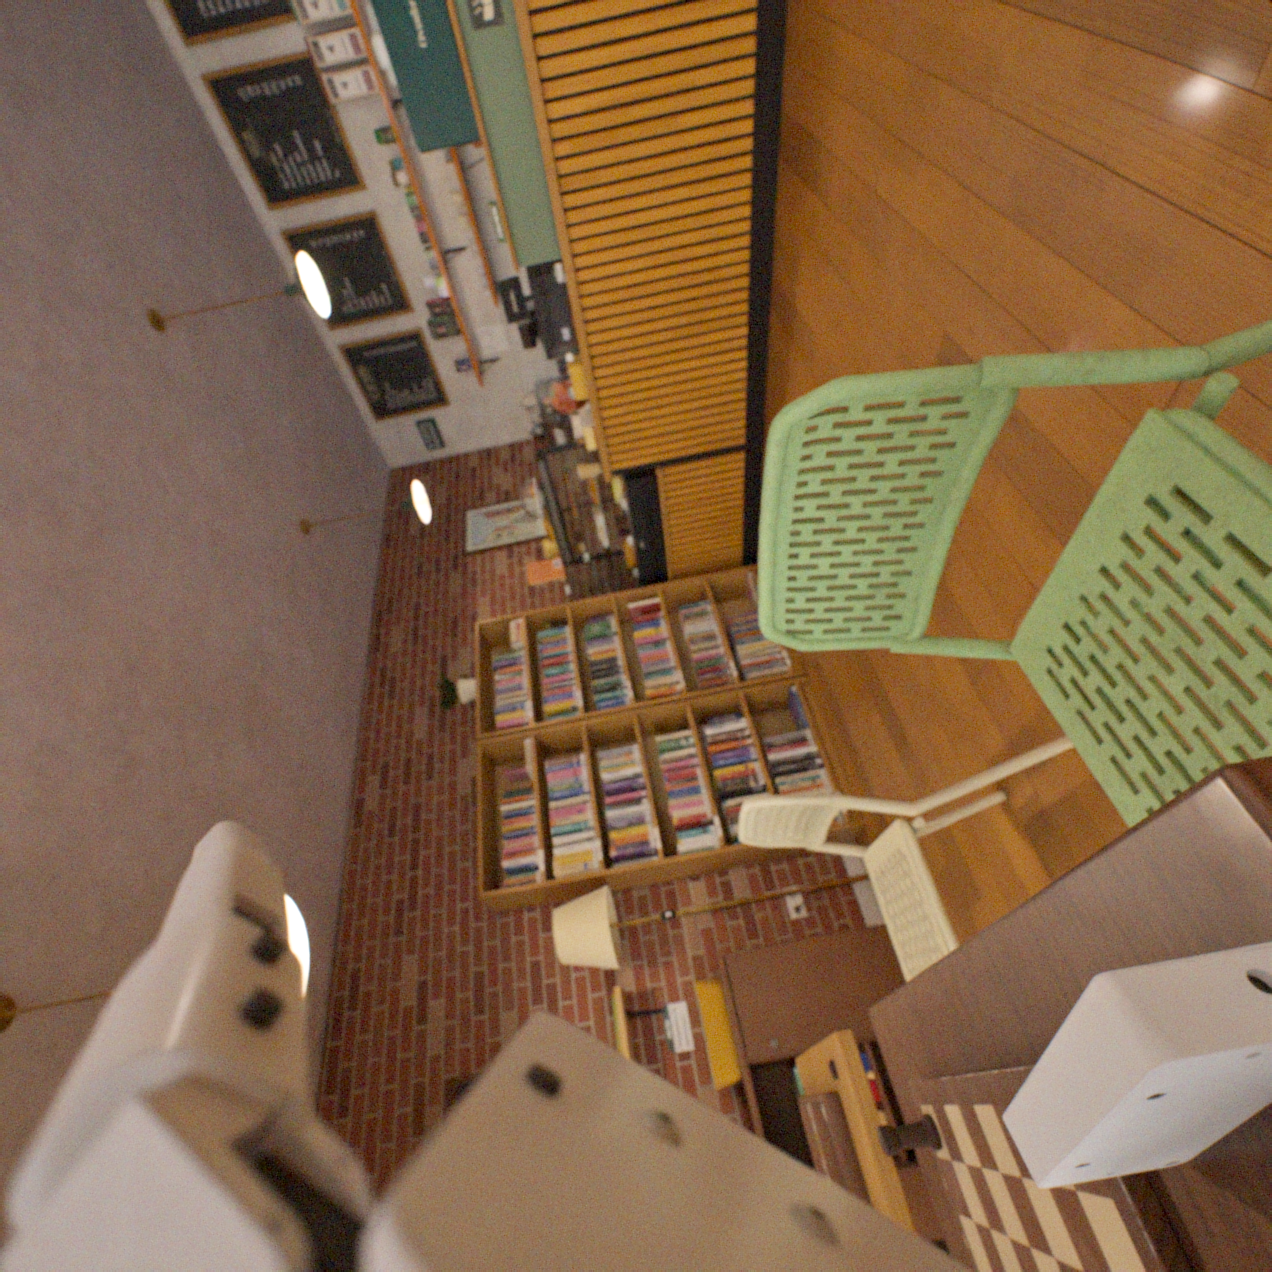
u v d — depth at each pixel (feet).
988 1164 1.536
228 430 10.973
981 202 4.514
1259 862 0.712
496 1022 9.996
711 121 7.677
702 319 9.605
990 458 5.006
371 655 14.900
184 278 10.563
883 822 9.244
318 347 15.580
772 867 10.828
